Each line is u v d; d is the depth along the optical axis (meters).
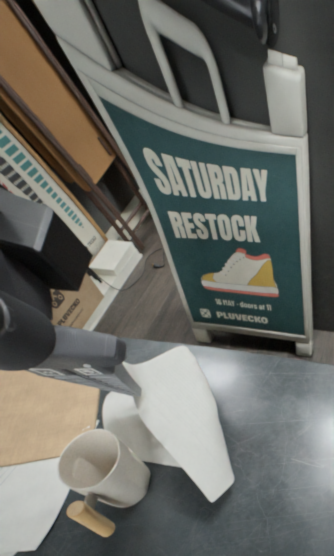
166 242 1.477
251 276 1.571
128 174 2.550
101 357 0.268
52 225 0.258
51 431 0.537
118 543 0.464
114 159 2.329
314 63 1.051
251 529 0.476
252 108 1.140
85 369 0.295
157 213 1.375
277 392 0.582
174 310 2.112
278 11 1.021
